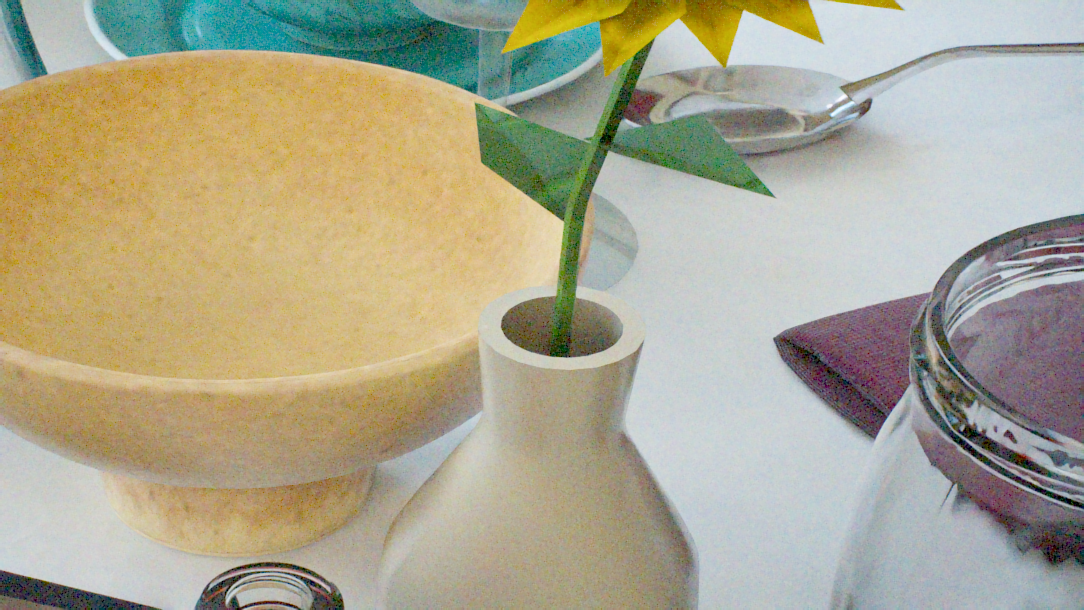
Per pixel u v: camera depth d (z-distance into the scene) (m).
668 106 0.693
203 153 0.565
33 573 0.534
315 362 0.546
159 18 0.715
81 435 0.473
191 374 0.542
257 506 0.527
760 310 0.624
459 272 0.548
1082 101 0.714
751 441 0.581
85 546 0.541
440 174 0.555
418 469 0.567
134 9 0.713
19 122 0.544
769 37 0.737
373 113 0.559
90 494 0.556
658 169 0.675
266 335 0.553
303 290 0.560
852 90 0.696
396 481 0.564
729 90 0.701
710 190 0.668
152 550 0.541
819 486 0.568
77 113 0.552
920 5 0.757
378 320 0.551
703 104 0.698
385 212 0.561
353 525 0.551
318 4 0.672
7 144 0.543
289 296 0.559
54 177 0.553
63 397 0.464
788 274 0.637
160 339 0.549
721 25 0.352
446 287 0.548
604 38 0.350
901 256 0.646
